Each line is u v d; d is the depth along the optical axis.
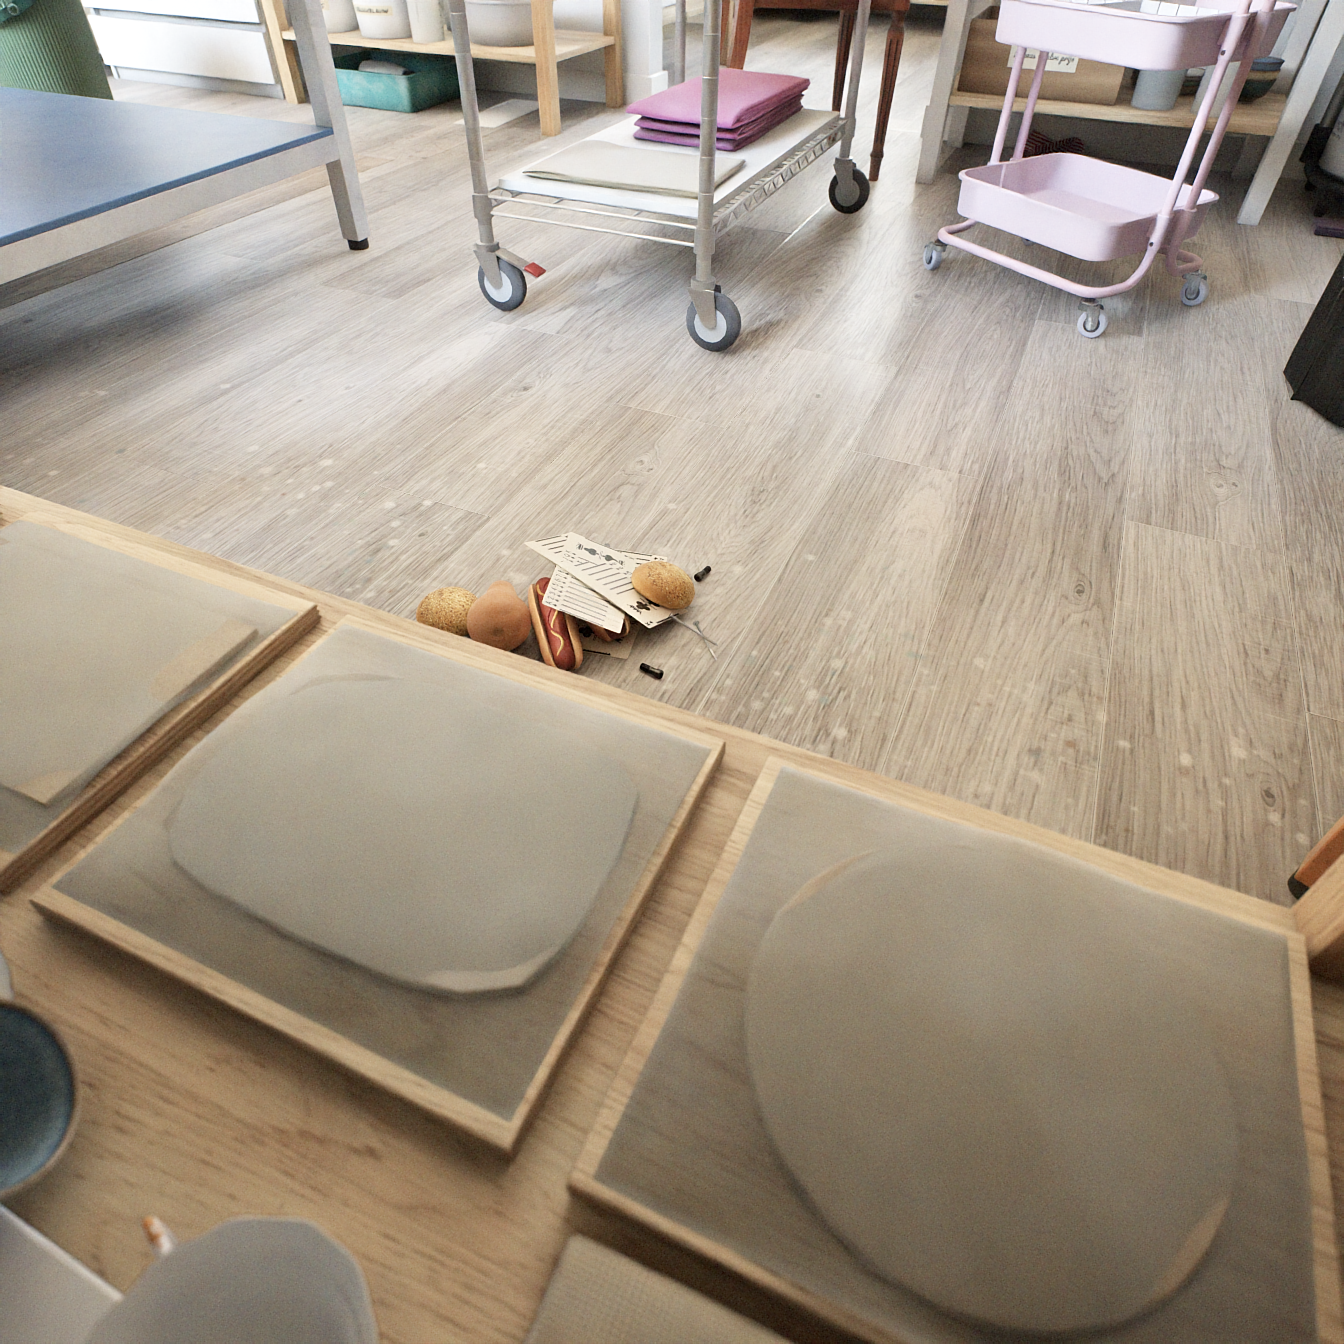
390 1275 0.367
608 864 0.487
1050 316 1.650
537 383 1.420
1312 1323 0.343
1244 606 1.018
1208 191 1.603
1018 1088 0.401
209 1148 0.402
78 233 1.313
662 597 0.964
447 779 0.530
